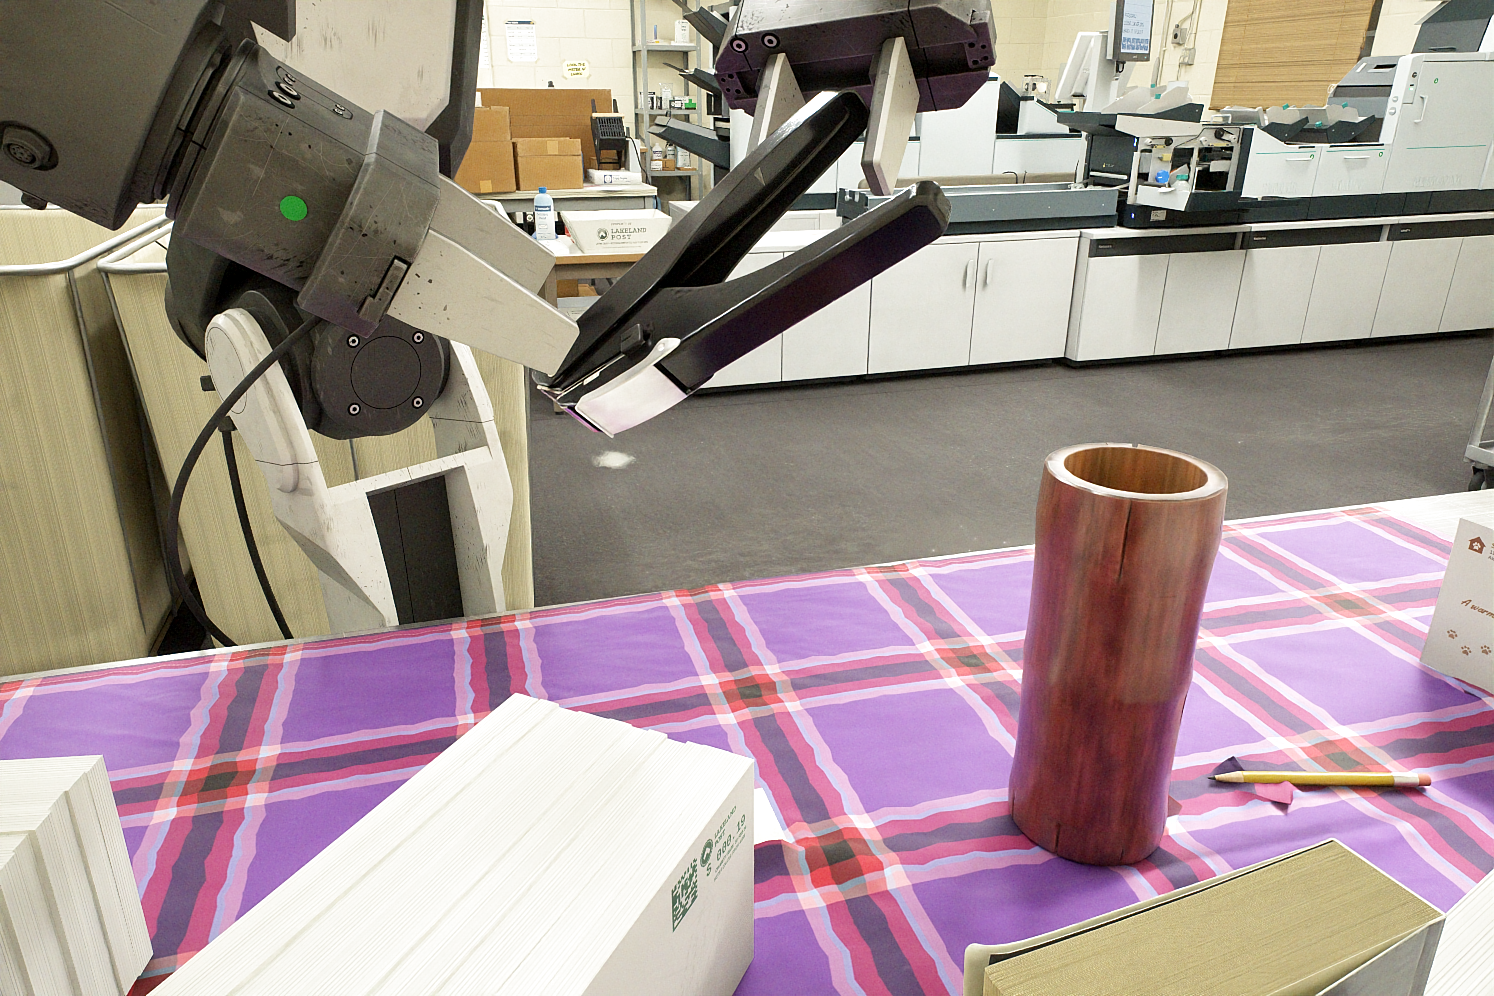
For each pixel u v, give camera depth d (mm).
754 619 745
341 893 347
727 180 420
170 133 315
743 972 445
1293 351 4841
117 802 558
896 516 2978
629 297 421
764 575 2614
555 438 3634
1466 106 4569
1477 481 3065
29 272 1568
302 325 738
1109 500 444
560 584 2564
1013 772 540
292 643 715
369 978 314
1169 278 4426
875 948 462
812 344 4123
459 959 320
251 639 1885
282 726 622
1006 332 4385
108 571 1782
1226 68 6919
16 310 1599
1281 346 4793
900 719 626
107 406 1785
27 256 2315
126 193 326
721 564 2674
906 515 2985
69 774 409
